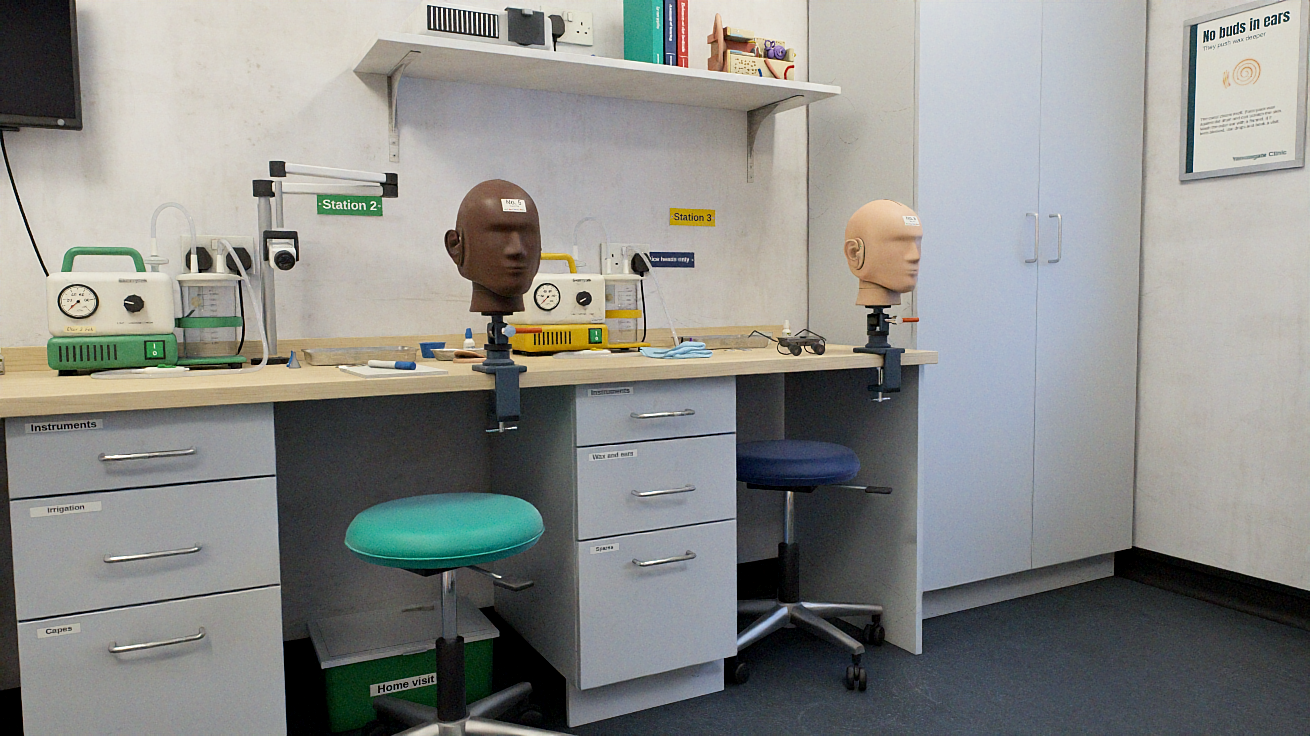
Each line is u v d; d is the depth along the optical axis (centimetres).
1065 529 272.0
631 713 199.6
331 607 220.8
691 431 195.9
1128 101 273.9
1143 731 189.1
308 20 210.8
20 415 136.8
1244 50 253.3
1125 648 233.1
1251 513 257.8
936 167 239.9
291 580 216.2
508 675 220.3
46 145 188.9
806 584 269.4
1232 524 262.6
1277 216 248.4
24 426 140.4
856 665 211.4
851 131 259.2
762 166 271.0
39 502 141.9
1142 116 277.3
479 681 204.4
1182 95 268.8
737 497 273.8
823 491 260.5
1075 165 264.7
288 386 154.0
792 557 228.6
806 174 278.6
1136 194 278.1
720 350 234.1
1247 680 213.3
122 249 181.8
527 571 212.4
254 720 158.3
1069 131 262.7
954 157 242.6
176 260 201.1
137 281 177.0
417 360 207.8
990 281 251.5
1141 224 283.1
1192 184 268.5
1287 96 244.2
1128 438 283.2
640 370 184.8
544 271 241.1
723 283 267.1
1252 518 257.6
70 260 177.9
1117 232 275.1
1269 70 247.9
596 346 222.8
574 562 187.1
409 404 226.7
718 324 267.1
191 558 152.3
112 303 175.2
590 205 246.1
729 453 200.7
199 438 151.8
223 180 204.5
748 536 276.5
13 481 140.2
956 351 247.1
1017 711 198.7
